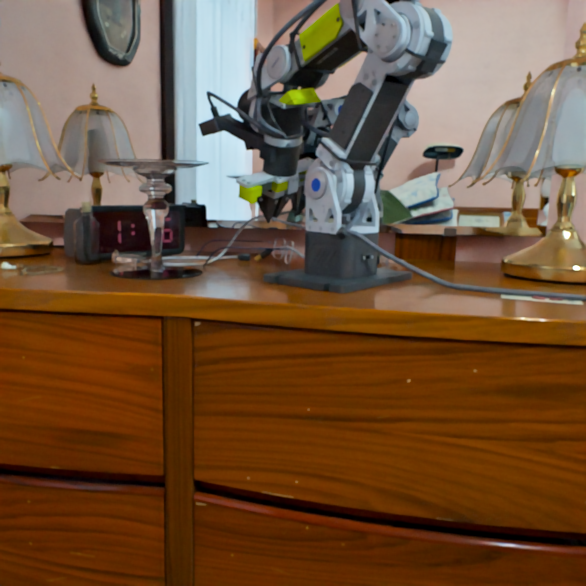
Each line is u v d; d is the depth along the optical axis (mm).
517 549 596
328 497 630
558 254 789
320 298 635
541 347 560
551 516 585
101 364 672
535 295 662
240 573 678
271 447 640
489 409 577
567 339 549
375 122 696
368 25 645
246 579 677
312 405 618
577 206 999
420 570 618
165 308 647
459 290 705
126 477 723
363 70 671
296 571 655
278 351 620
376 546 625
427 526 862
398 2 622
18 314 675
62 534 716
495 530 625
